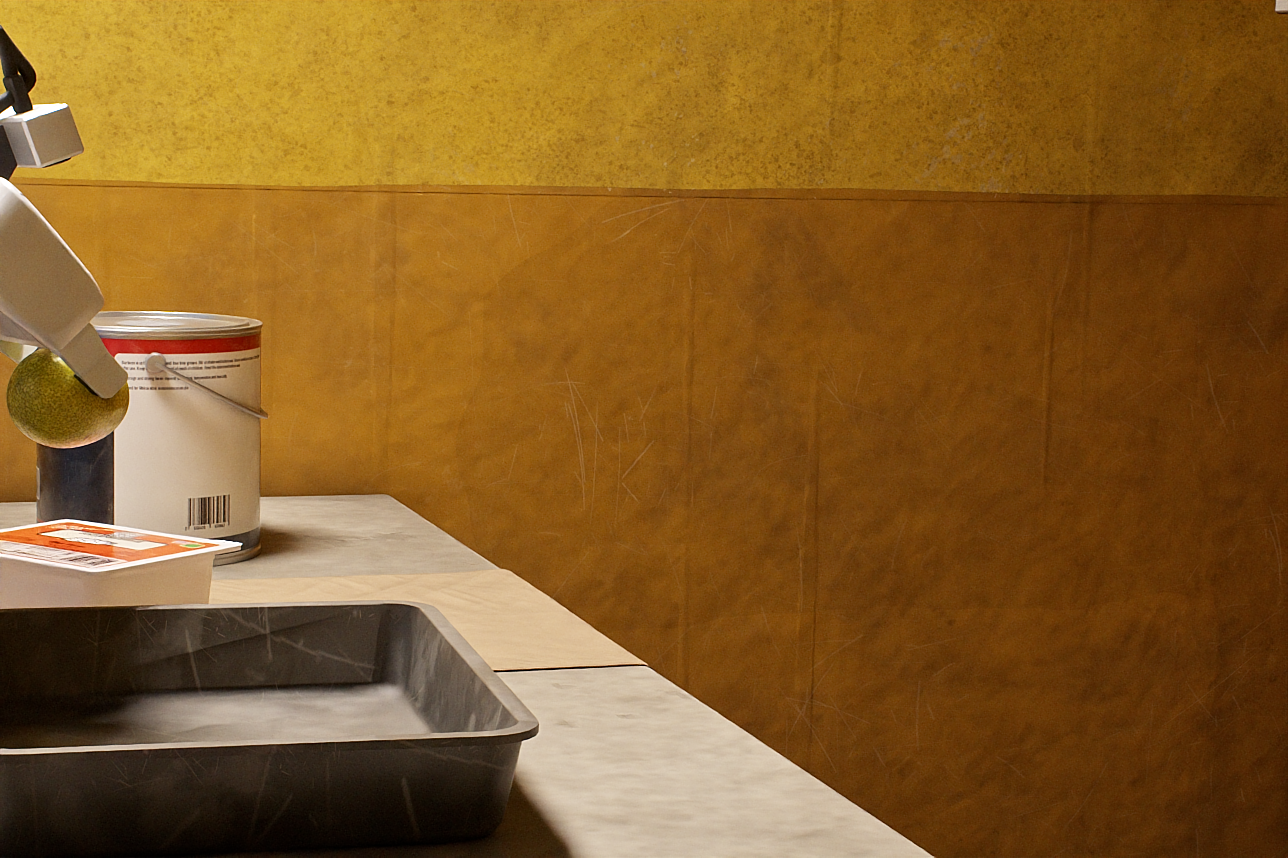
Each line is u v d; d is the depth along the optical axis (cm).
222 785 106.3
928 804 227.3
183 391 170.4
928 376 221.8
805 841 111.8
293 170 202.1
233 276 201.8
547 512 212.5
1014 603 227.4
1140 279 227.0
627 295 212.2
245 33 199.6
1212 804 236.5
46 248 121.8
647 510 215.3
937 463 223.2
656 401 214.3
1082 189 224.1
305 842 108.0
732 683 219.8
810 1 213.9
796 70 214.3
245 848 107.5
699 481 216.4
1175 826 235.6
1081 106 223.0
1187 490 231.4
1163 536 231.2
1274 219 230.4
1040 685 229.3
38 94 195.4
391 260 205.6
